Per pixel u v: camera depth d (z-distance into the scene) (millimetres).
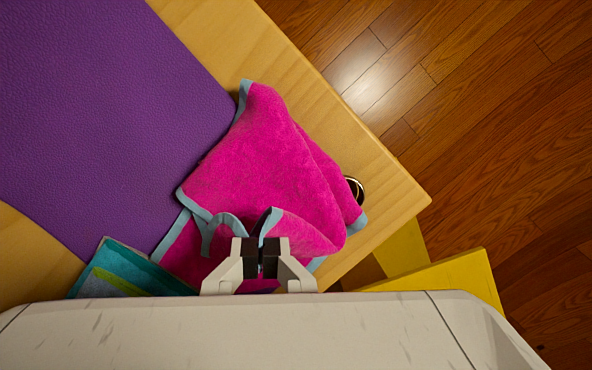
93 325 113
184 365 103
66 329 112
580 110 874
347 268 262
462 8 810
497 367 109
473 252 438
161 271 250
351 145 238
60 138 233
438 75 849
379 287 450
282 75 225
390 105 867
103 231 250
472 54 836
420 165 908
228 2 214
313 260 254
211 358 106
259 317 120
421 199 248
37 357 105
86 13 213
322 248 210
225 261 155
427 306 129
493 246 969
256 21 217
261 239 170
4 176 239
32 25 216
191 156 236
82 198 244
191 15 216
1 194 243
